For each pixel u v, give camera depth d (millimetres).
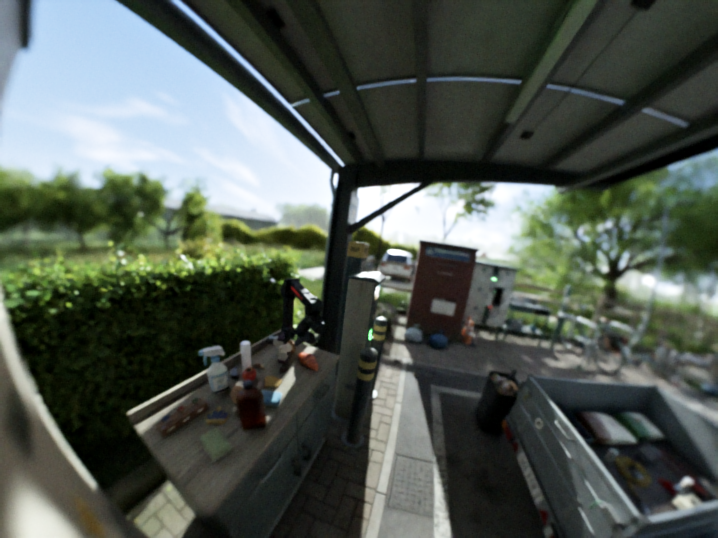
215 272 1463
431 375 2255
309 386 816
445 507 756
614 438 609
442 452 1176
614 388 847
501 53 606
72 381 458
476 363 2579
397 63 821
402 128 1514
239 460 407
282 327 1067
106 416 595
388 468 1048
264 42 574
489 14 428
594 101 630
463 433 1353
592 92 569
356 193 2234
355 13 527
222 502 289
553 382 1029
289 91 1057
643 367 1964
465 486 881
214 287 1444
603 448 627
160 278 1064
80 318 536
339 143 1847
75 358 496
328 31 521
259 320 1987
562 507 409
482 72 767
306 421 801
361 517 712
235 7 375
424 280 3316
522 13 371
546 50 412
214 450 393
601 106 634
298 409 681
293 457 698
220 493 299
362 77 953
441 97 1058
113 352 705
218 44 563
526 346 3201
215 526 353
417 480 958
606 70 417
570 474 471
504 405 1256
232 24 499
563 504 414
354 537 599
